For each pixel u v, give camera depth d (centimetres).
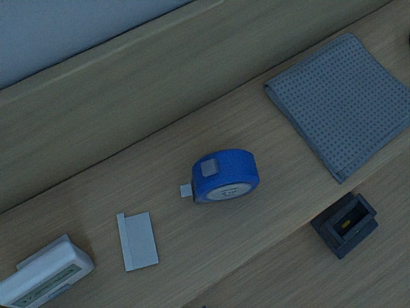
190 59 47.1
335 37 63.8
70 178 49.0
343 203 90.0
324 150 52.2
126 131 49.5
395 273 82.9
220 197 46.9
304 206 49.0
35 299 38.0
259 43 53.5
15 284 35.4
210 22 44.6
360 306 78.9
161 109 50.7
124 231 45.6
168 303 41.8
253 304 78.3
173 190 49.1
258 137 53.8
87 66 38.3
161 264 44.1
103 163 50.4
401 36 64.6
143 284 42.8
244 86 58.0
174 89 49.4
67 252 37.6
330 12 59.1
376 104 56.6
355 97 57.1
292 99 55.9
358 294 80.3
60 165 46.4
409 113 55.5
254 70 57.7
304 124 54.0
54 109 39.5
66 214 46.4
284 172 51.3
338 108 56.0
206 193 45.1
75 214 46.5
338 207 89.5
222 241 46.1
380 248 85.9
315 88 57.5
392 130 54.4
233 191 46.3
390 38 64.3
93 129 45.4
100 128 46.0
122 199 48.0
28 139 40.1
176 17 41.9
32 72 37.6
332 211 88.9
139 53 41.3
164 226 46.6
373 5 66.0
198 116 55.0
